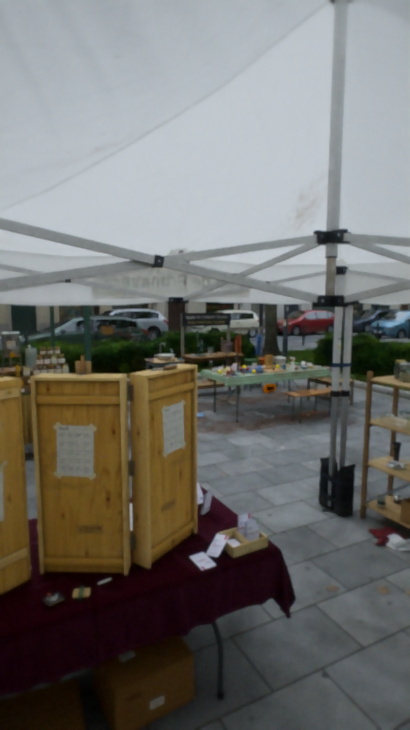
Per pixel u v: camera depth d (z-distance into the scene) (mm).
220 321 9254
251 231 2884
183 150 2104
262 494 4384
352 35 1799
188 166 2200
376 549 3415
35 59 783
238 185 2413
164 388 1921
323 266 3744
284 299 3616
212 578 1899
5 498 1714
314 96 2031
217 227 2782
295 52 1832
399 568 3173
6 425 1692
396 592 2911
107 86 1037
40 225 2426
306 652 2413
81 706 2065
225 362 12187
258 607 2767
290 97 2004
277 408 7896
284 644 2469
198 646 2454
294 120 2113
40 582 1809
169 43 891
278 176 2420
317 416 7352
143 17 721
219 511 2422
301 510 4050
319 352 12011
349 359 3885
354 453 5567
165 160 2133
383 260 3384
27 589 1765
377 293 1619
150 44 854
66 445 1805
